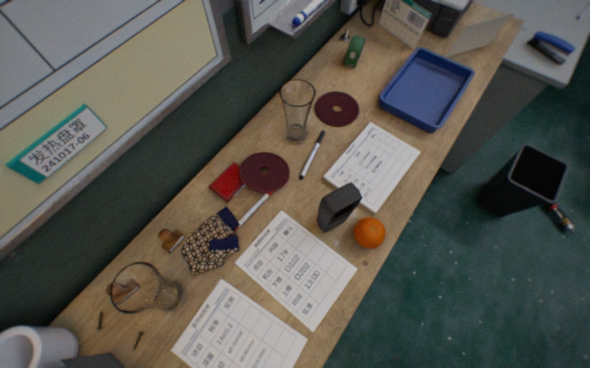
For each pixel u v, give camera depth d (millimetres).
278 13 590
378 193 645
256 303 558
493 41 873
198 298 563
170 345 529
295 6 614
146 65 412
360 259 594
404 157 685
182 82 484
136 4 355
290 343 528
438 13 840
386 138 709
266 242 609
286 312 552
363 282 575
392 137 710
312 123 744
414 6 791
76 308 557
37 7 281
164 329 540
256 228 624
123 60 380
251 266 588
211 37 483
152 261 594
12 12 268
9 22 270
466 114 754
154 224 629
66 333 507
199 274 583
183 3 406
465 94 784
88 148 408
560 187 1325
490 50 857
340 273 581
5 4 261
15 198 362
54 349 463
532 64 1067
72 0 300
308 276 579
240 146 715
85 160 414
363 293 566
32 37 290
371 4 952
